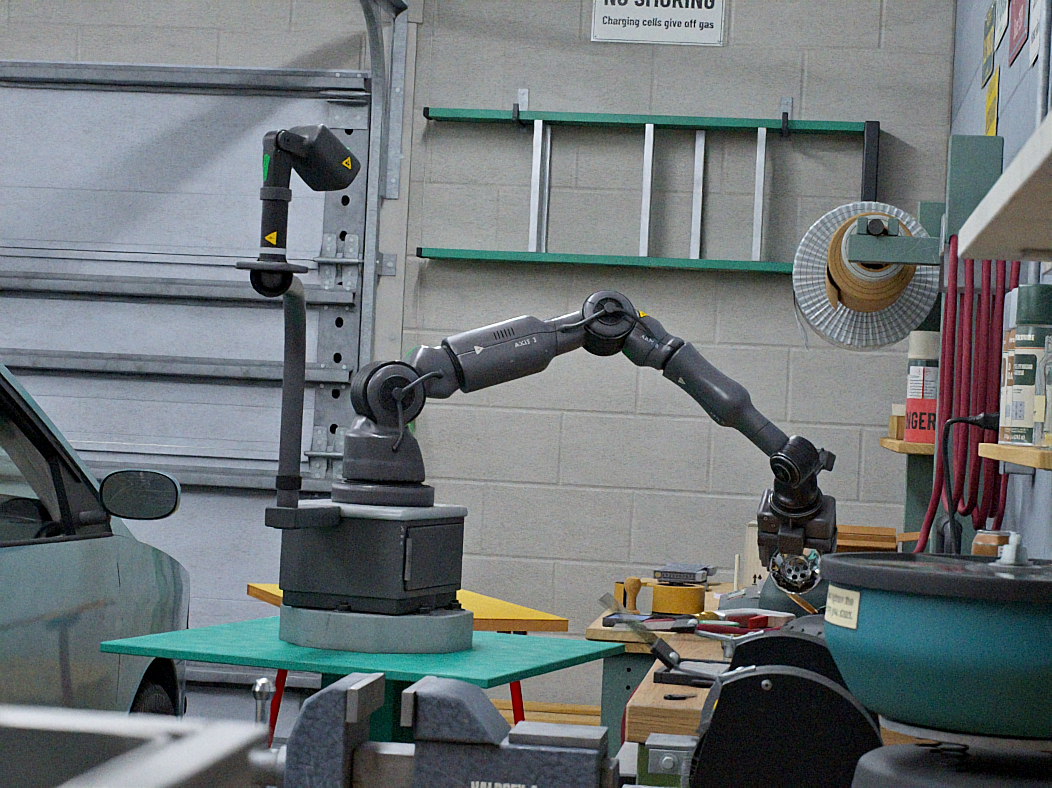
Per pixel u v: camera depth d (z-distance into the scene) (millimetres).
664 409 6371
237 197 6466
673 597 4244
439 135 6462
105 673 4630
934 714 1500
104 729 446
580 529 6394
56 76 6479
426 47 6471
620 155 6399
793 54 6346
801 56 6343
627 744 2593
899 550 6286
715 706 1809
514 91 6438
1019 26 4076
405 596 2848
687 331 6368
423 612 2864
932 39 6300
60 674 4344
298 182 6454
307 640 2857
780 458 2953
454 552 2980
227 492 6449
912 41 6307
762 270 6222
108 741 446
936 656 1478
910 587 1485
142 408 6488
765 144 6223
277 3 6525
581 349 6402
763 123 6228
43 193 6534
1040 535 3316
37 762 448
